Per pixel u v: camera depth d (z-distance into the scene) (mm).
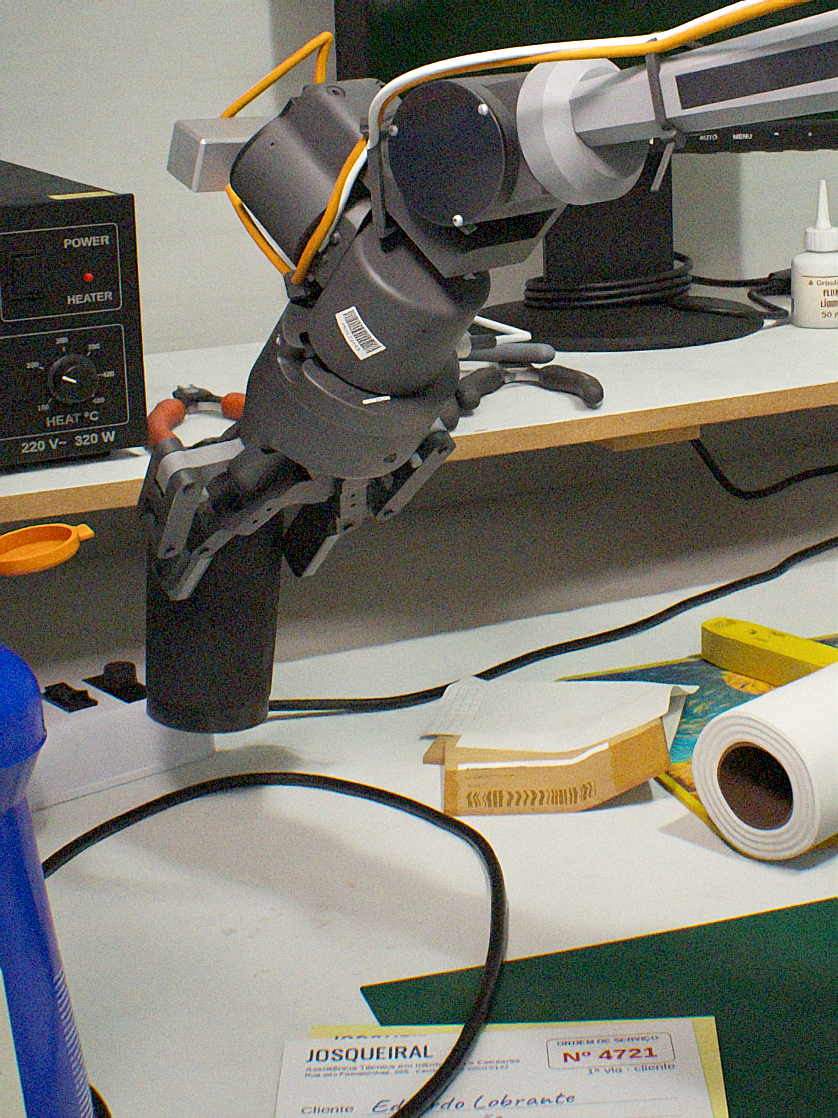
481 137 715
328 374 789
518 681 1060
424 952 792
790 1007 737
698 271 1531
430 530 1392
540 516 1422
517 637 1171
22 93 1277
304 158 785
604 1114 663
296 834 905
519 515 1426
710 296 1476
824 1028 721
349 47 1283
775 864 866
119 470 1010
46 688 973
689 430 1158
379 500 905
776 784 895
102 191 1031
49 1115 609
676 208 1515
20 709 596
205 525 862
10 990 600
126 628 1192
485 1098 676
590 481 1510
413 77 687
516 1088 682
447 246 748
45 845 891
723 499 1456
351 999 753
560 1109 668
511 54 675
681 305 1344
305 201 780
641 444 1144
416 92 732
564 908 829
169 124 1326
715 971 768
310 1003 750
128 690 983
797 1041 712
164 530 825
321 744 1013
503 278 1455
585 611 1216
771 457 1571
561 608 1222
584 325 1311
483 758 974
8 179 1096
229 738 1021
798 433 1593
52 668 1123
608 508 1439
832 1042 710
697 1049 704
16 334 989
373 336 771
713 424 1555
